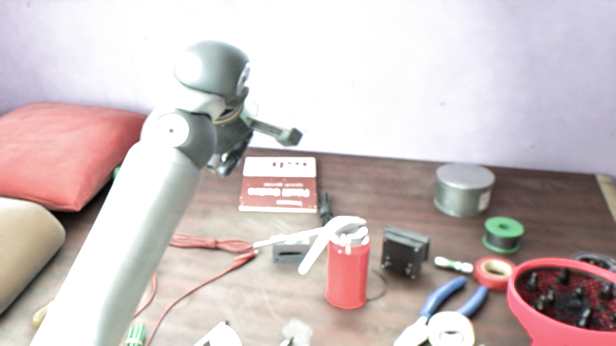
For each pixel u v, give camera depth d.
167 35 1.434
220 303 1.004
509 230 1.020
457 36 1.184
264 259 1.089
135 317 1.000
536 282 0.806
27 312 1.045
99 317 0.539
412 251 0.975
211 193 1.306
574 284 0.832
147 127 0.587
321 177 1.307
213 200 1.281
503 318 0.898
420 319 0.910
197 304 1.008
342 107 1.346
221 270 1.077
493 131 1.240
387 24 1.226
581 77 1.130
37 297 1.076
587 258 0.862
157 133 0.574
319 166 1.349
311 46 1.309
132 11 1.441
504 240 1.018
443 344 0.855
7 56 1.659
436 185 1.226
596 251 0.998
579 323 0.743
